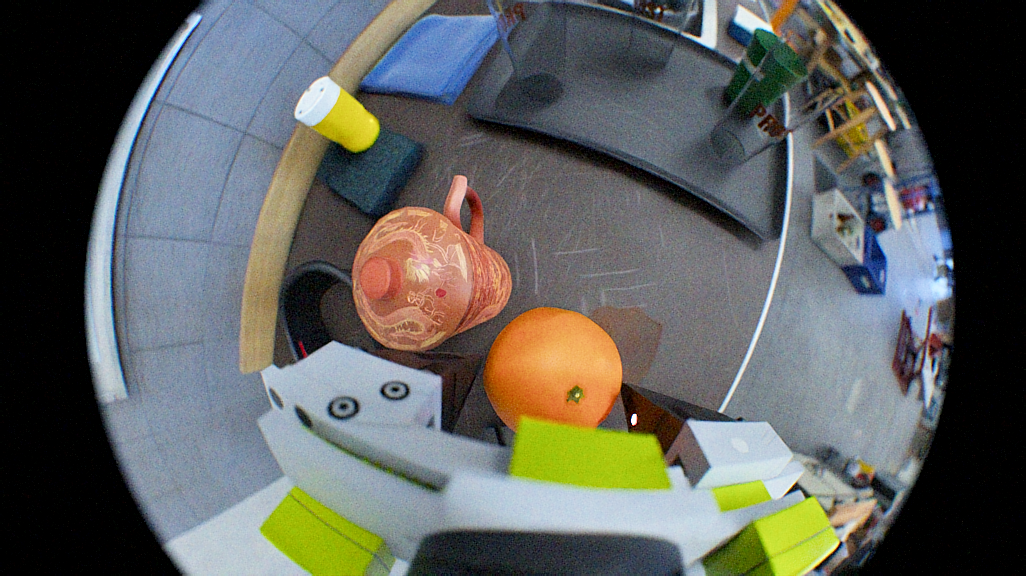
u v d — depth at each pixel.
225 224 0.195
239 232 0.224
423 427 0.051
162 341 0.111
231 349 0.252
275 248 0.287
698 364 0.229
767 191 0.201
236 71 0.093
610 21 0.215
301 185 0.287
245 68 0.103
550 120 0.242
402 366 0.072
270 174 0.237
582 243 0.246
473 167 0.261
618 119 0.229
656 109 0.221
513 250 0.257
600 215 0.242
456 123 0.263
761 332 0.988
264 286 0.287
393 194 0.265
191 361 0.169
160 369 0.104
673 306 0.233
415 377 0.069
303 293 0.237
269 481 0.348
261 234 0.252
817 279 0.890
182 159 0.087
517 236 0.256
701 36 0.200
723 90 0.200
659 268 0.234
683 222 0.227
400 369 0.071
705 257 0.225
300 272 0.201
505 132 0.254
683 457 0.061
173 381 0.128
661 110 0.220
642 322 0.239
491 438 0.257
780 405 0.958
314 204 0.305
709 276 0.225
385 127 0.280
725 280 0.221
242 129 0.156
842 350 0.833
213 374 0.215
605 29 0.221
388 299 0.123
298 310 0.238
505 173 0.256
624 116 0.228
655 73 0.216
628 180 0.235
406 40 0.255
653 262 0.235
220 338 0.227
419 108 0.271
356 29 0.207
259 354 0.303
